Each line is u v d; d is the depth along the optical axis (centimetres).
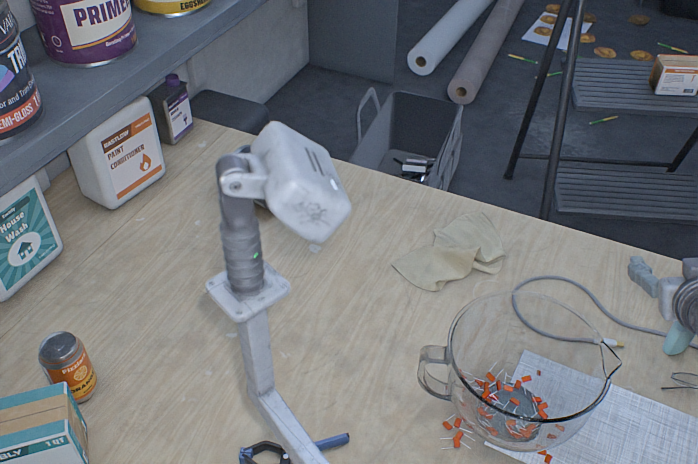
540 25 278.6
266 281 61.7
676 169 189.0
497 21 258.6
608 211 154.4
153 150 143.2
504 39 260.0
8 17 96.4
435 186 177.1
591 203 156.5
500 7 268.3
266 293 60.8
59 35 115.7
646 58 258.2
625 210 154.6
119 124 132.2
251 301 60.0
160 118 154.9
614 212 154.3
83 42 116.5
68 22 113.8
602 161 189.4
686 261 78.7
